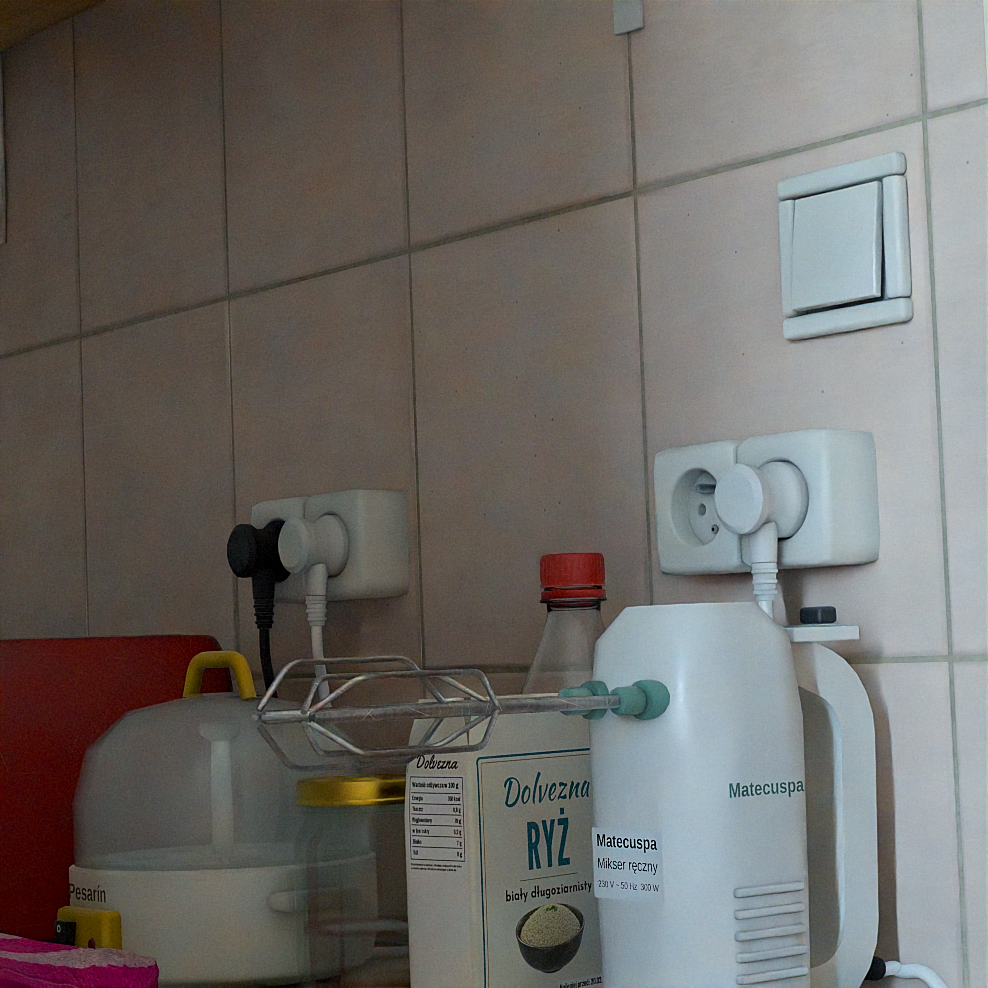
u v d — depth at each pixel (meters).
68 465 1.789
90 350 1.765
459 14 1.418
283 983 1.244
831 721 1.104
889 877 1.144
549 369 1.349
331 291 1.520
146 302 1.701
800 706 1.055
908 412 1.138
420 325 1.445
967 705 1.108
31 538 1.834
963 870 1.109
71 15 1.782
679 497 1.220
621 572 1.299
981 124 1.105
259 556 1.474
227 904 1.224
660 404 1.275
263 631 1.488
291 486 1.553
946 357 1.120
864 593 1.159
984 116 1.104
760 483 1.129
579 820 1.153
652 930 1.024
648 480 1.282
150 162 1.699
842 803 1.097
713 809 1.017
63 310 1.798
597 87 1.319
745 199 1.227
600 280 1.315
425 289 1.441
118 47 1.737
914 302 1.136
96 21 1.763
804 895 1.044
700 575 1.249
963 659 1.112
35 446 1.830
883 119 1.153
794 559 1.148
